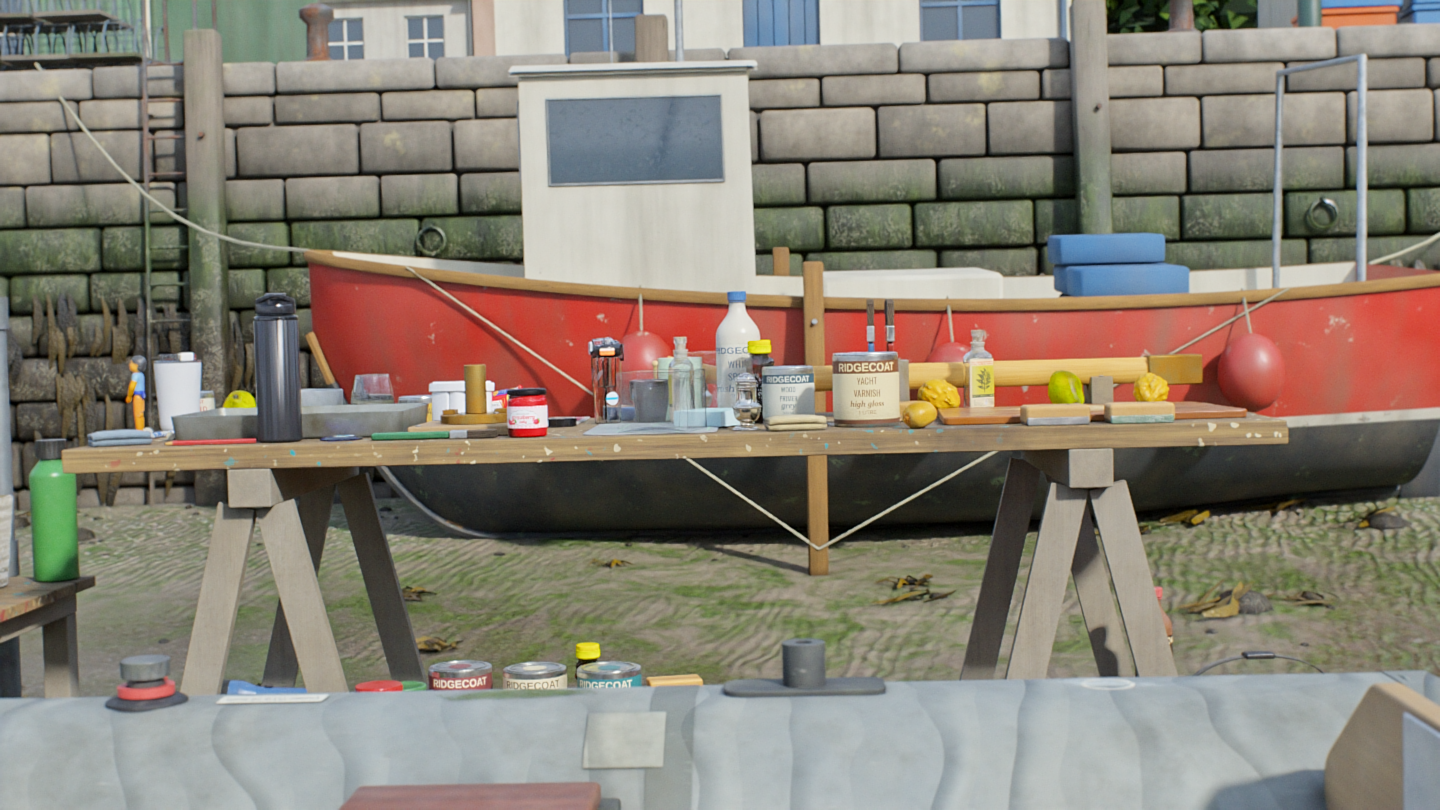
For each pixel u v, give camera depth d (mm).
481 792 1546
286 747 1650
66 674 3562
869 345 3336
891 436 2969
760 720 1655
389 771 1623
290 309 3070
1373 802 1431
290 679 3604
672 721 1657
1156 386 3350
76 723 1695
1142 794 1574
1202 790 1573
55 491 3518
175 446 3053
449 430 3106
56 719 1704
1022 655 3004
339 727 1672
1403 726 1356
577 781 1607
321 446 3007
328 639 3048
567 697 1719
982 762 1601
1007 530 3534
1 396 3653
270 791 1615
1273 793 1569
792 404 3186
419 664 3592
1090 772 1589
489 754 1633
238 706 1719
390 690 3171
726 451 2981
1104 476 2957
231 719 1691
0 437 3653
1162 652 2994
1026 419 2969
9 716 1714
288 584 3046
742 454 2980
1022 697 1675
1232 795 1569
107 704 1728
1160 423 2954
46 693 3565
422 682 3429
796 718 1655
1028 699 1671
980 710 1655
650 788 1598
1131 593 2992
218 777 1627
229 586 3050
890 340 3319
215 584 3051
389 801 1524
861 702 1678
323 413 3146
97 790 1624
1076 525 2990
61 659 3561
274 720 1686
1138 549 2988
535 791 1544
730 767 1609
